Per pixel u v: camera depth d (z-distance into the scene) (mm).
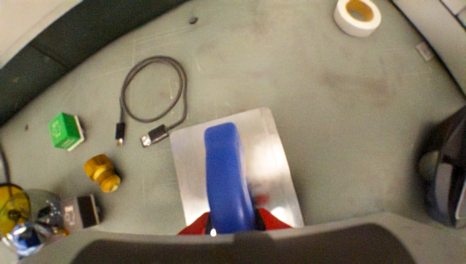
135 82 238
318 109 205
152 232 192
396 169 180
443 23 170
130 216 199
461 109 137
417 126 187
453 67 182
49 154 229
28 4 122
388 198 174
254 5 248
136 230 194
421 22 198
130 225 196
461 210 115
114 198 205
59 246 50
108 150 220
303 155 196
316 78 214
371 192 179
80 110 239
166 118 221
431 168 147
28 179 224
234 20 244
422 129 186
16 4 115
